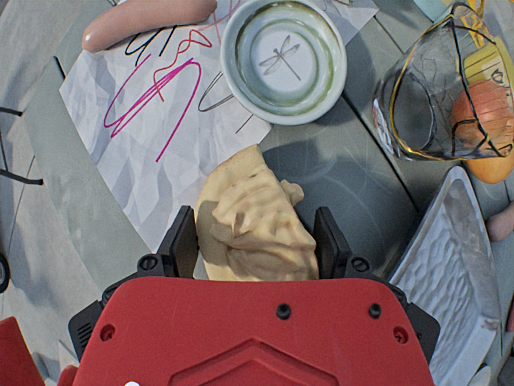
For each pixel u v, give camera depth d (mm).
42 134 161
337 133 164
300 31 152
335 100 140
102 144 163
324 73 152
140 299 55
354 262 91
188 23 151
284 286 62
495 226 144
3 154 517
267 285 62
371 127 165
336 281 63
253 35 152
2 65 739
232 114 163
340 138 164
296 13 147
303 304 56
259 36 152
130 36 160
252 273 125
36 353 795
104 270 166
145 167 164
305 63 154
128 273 166
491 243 169
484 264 137
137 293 57
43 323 797
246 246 119
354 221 166
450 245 165
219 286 61
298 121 140
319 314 53
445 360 170
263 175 116
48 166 163
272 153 164
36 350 804
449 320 168
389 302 54
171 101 162
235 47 147
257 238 114
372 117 164
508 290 173
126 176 164
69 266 788
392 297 56
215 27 161
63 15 747
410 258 127
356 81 163
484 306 155
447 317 168
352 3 161
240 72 150
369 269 86
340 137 164
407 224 167
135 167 163
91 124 162
